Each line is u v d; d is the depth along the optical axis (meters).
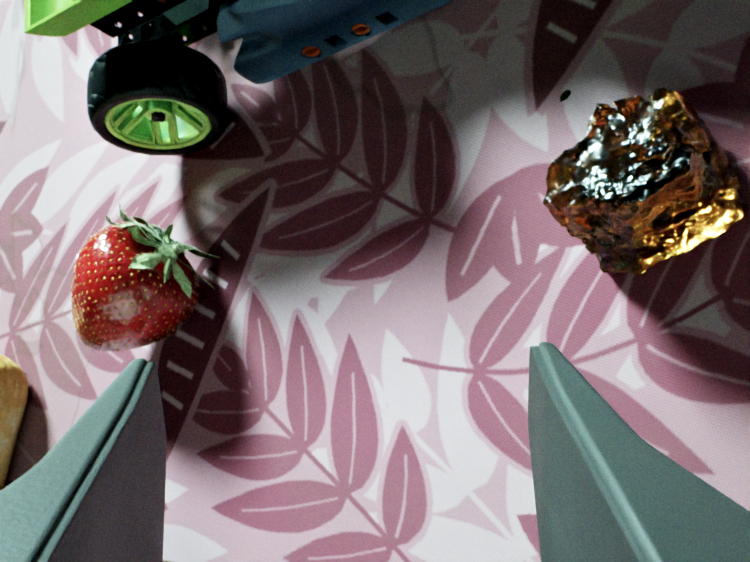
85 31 0.451
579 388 0.121
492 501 0.310
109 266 0.355
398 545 0.325
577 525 0.112
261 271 0.374
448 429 0.322
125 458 0.117
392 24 0.345
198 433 0.378
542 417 0.127
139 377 0.128
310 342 0.357
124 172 0.423
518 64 0.329
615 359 0.296
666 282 0.291
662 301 0.291
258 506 0.358
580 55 0.317
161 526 0.133
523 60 0.328
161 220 0.407
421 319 0.334
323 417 0.349
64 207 0.440
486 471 0.313
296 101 0.378
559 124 0.317
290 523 0.349
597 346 0.299
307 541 0.345
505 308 0.318
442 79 0.344
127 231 0.365
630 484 0.101
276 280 0.370
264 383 0.365
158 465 0.133
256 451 0.362
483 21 0.339
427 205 0.339
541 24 0.326
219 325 0.381
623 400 0.293
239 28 0.348
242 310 0.376
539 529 0.133
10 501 0.102
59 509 0.100
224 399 0.374
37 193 0.452
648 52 0.305
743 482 0.271
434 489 0.321
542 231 0.315
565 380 0.123
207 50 0.407
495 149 0.328
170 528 0.379
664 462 0.105
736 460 0.273
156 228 0.377
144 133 0.393
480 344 0.321
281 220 0.373
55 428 0.421
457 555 0.314
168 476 0.383
